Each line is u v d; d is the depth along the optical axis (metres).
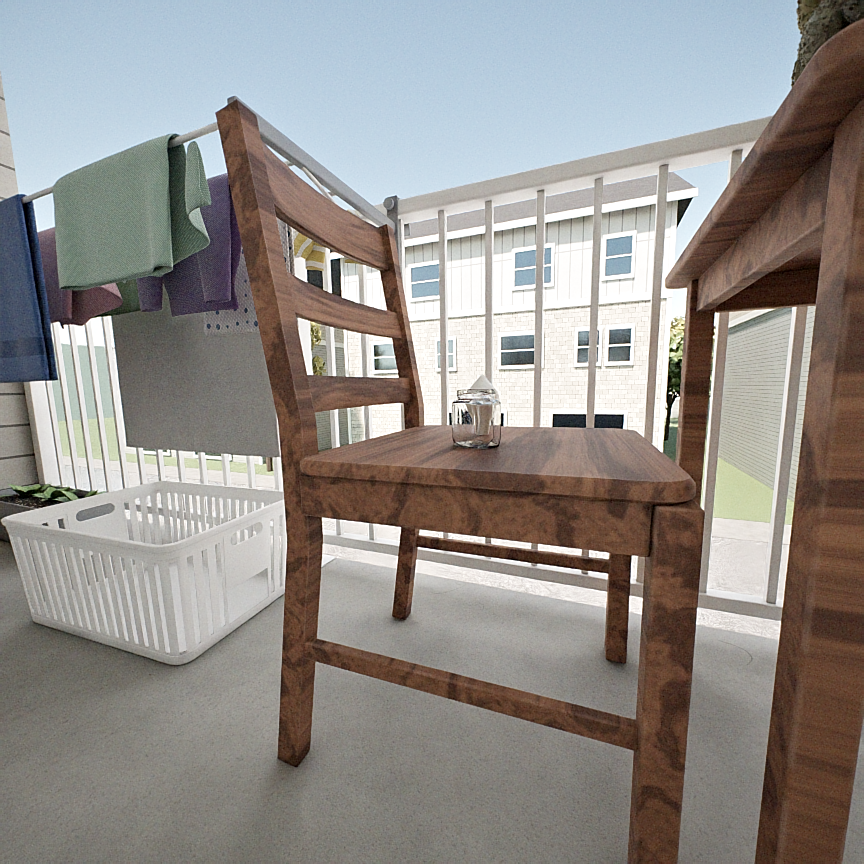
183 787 0.511
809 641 0.254
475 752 0.552
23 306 0.755
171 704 0.646
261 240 0.441
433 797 0.493
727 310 0.596
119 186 0.597
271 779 0.519
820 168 0.272
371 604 0.933
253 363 0.984
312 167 0.628
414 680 0.448
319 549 0.498
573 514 0.353
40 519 0.913
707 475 0.738
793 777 0.267
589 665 0.719
